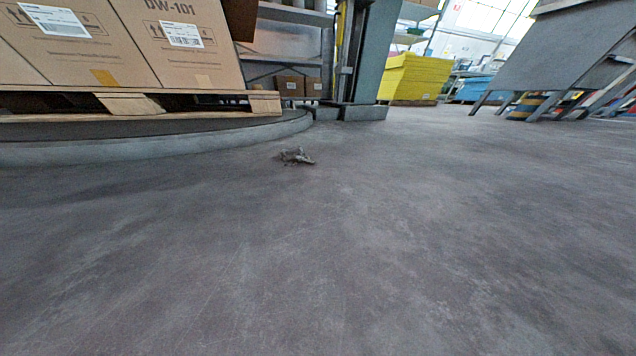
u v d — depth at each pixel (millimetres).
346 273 177
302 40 1714
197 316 140
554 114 1864
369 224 243
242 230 228
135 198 288
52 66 490
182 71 588
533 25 1099
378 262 189
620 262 195
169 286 161
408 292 161
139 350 122
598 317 146
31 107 720
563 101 1433
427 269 183
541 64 1111
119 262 182
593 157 540
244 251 198
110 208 263
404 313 146
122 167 398
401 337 131
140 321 137
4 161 376
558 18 1010
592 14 913
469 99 3302
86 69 515
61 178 345
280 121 698
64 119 581
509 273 180
